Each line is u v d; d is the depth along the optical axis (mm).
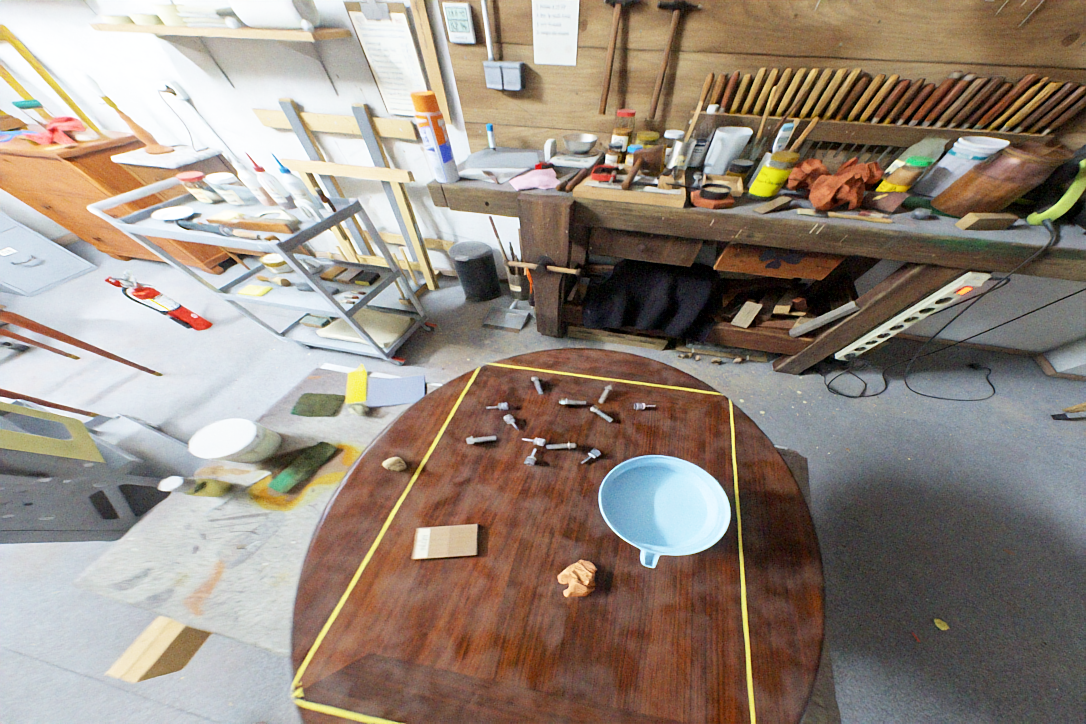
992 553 1146
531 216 1065
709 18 909
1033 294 1460
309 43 1160
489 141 1258
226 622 436
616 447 557
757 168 1040
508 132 1288
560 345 1779
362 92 1281
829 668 428
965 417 1512
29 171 1592
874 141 1050
